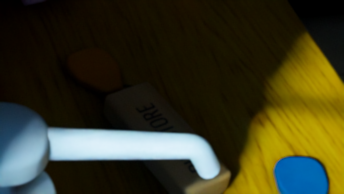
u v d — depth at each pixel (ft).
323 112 1.984
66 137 0.924
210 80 2.010
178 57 2.053
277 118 1.949
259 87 2.016
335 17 6.712
